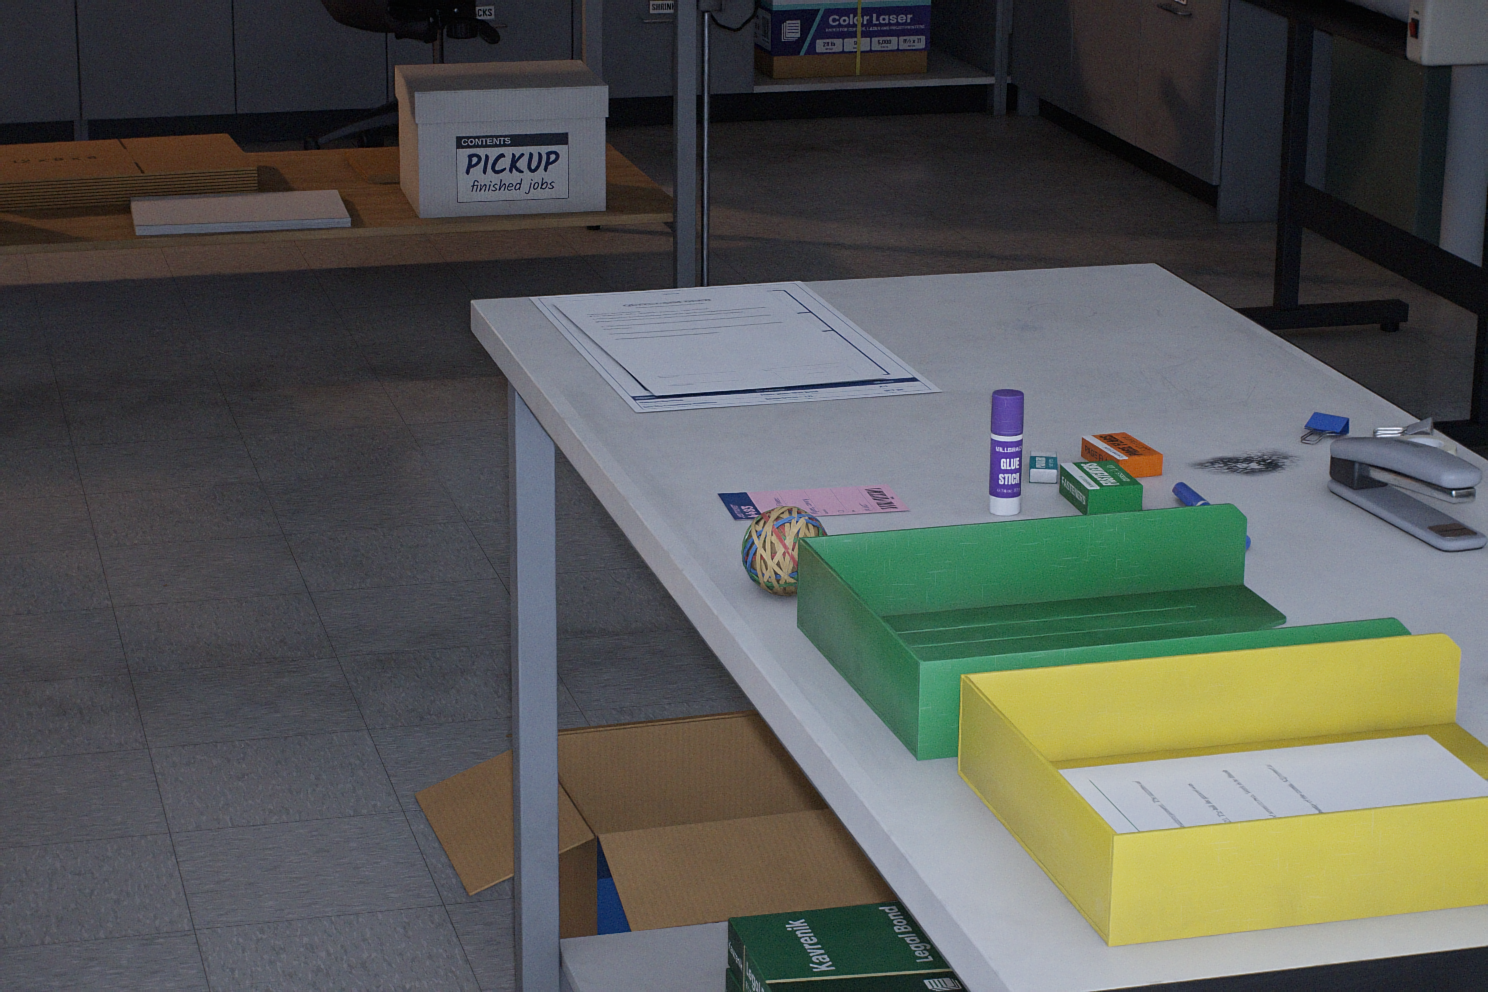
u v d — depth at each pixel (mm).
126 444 5903
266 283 7101
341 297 6984
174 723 4576
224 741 4512
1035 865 1895
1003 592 2323
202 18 8420
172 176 6847
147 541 5362
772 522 2327
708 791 3957
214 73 8470
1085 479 2550
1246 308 6710
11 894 4015
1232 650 2090
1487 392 5868
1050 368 2969
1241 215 7778
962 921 1820
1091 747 2046
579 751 3891
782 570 2321
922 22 9053
